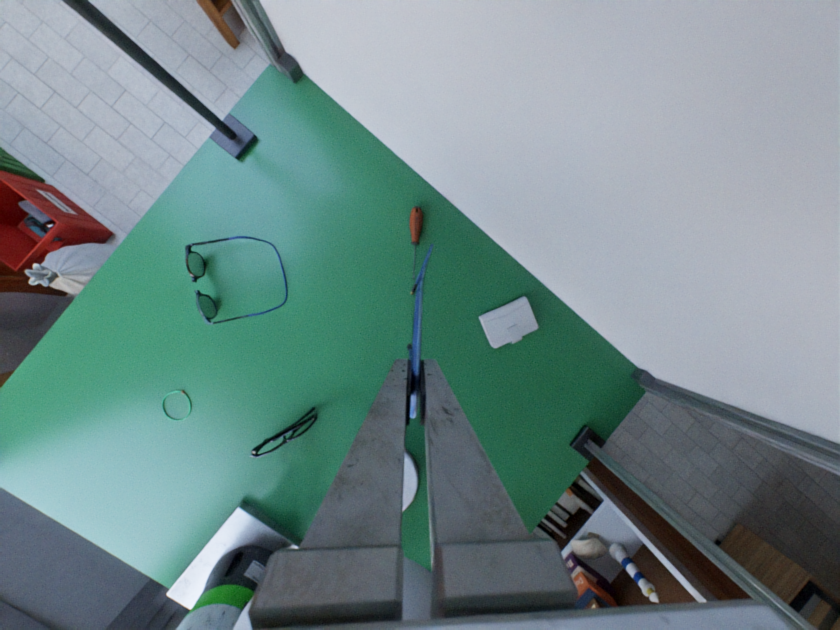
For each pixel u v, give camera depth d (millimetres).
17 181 1032
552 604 56
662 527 1001
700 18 134
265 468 566
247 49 1206
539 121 248
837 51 116
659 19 143
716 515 1556
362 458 90
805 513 1605
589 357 610
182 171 518
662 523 1009
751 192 180
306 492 576
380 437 99
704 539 369
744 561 1437
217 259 533
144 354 533
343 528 69
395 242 559
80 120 1170
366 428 103
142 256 522
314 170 538
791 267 203
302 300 551
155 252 523
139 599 825
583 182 273
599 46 171
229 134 496
